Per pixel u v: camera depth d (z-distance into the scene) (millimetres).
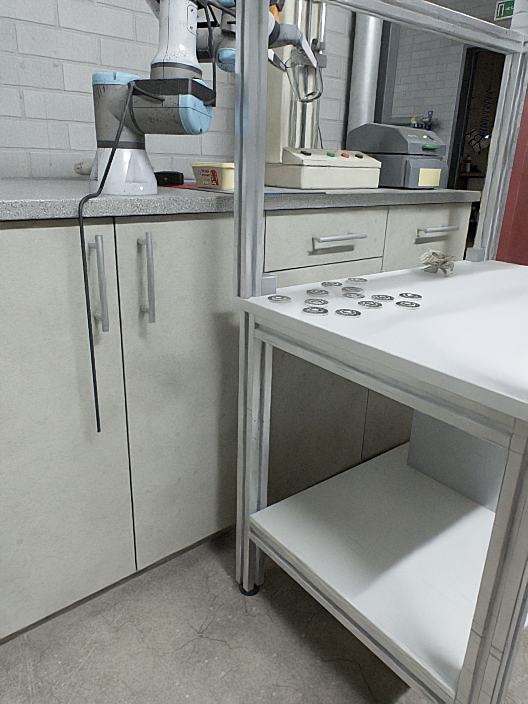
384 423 1695
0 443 904
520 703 1009
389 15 1021
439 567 1015
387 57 2005
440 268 1358
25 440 932
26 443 934
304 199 1173
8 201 789
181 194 1037
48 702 982
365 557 1034
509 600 669
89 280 925
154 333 1042
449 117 5349
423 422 1291
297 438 1427
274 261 1193
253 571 1212
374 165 1526
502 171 1410
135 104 910
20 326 871
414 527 1125
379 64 2037
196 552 1369
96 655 1077
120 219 930
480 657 733
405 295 1039
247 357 1052
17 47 1321
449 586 970
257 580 1234
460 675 758
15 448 924
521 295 1095
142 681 1027
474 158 8879
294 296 1024
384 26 1989
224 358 1178
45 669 1044
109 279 949
